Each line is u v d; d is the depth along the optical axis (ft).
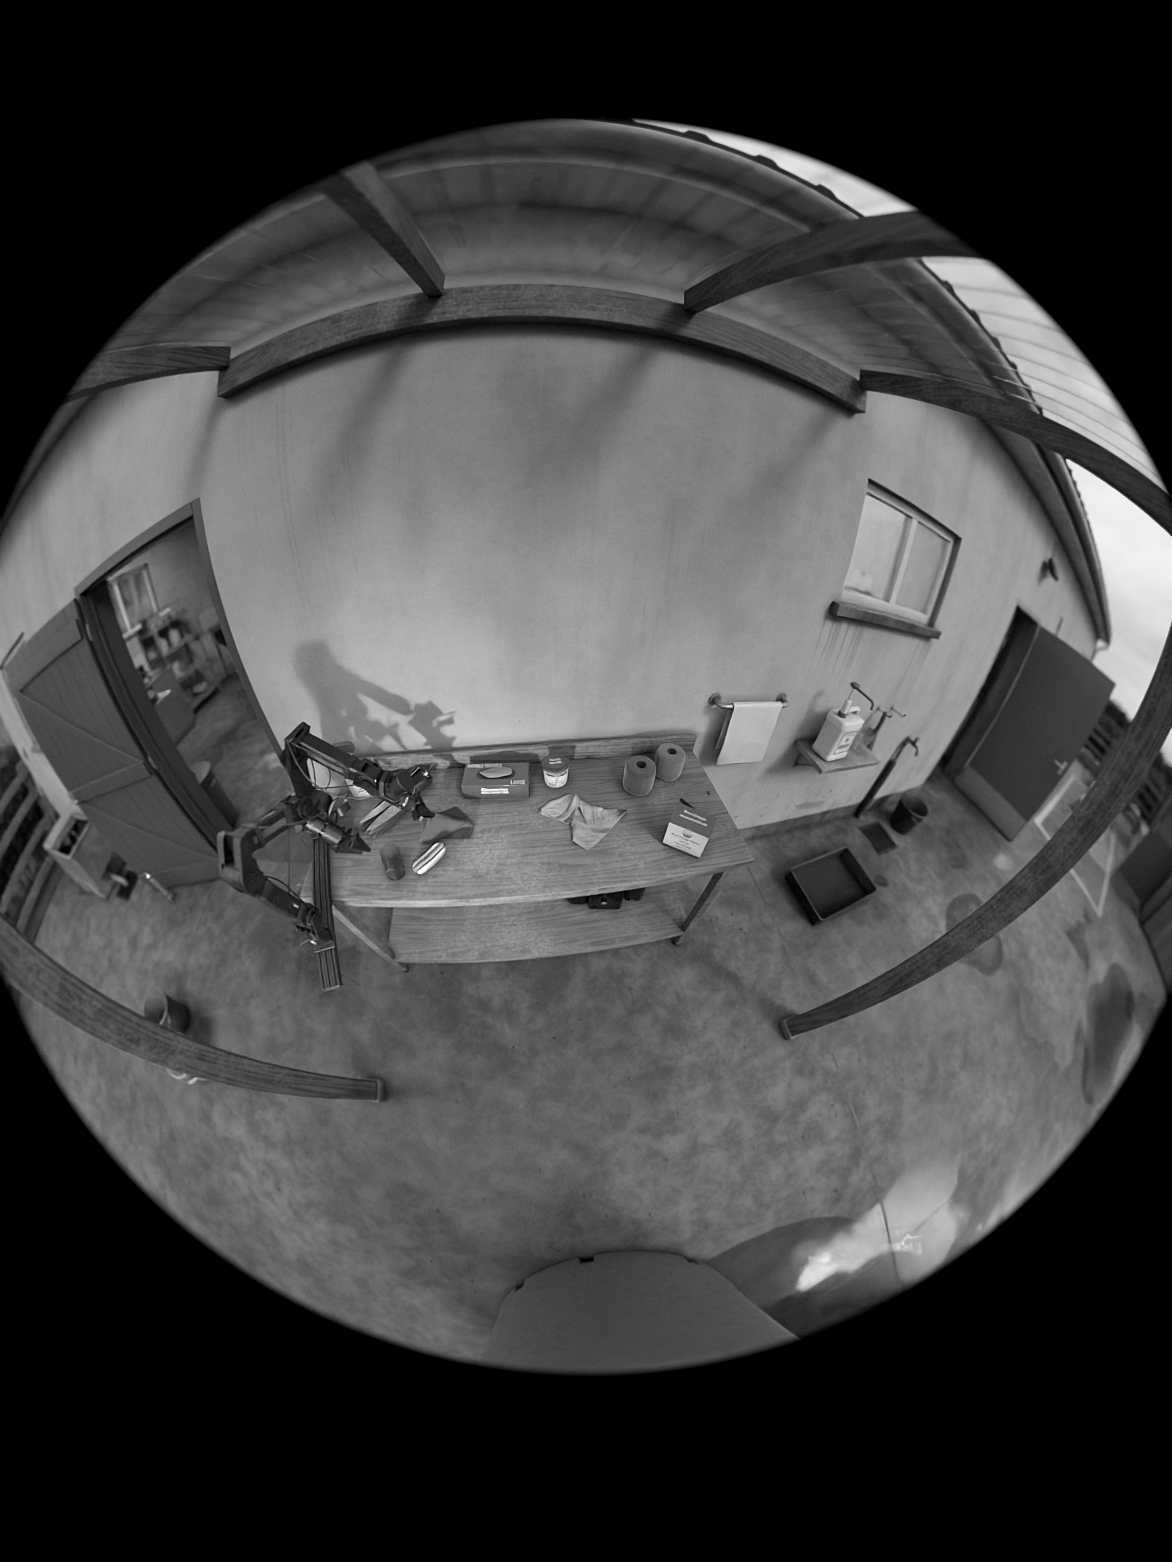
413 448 2.216
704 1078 3.572
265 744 8.802
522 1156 2.613
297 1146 1.772
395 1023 3.920
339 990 4.106
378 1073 3.220
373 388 1.721
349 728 3.885
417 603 3.168
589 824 3.802
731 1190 2.052
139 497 1.166
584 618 3.618
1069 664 3.890
